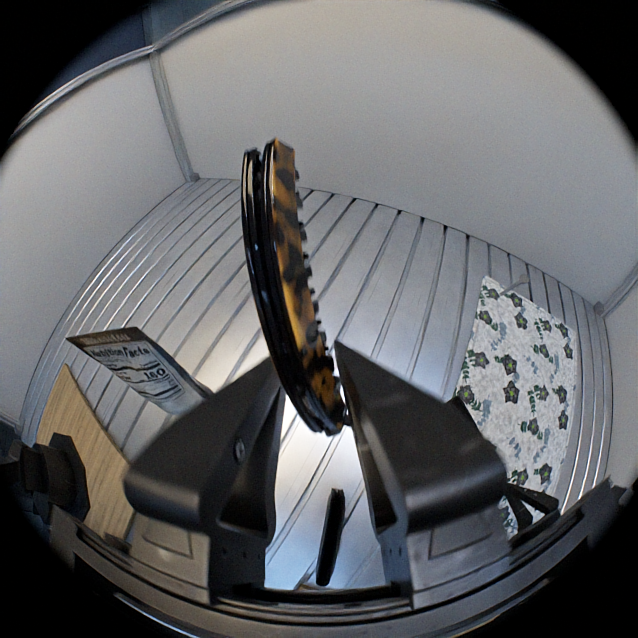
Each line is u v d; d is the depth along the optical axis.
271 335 0.069
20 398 0.268
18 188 0.152
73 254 0.438
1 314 0.200
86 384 0.339
